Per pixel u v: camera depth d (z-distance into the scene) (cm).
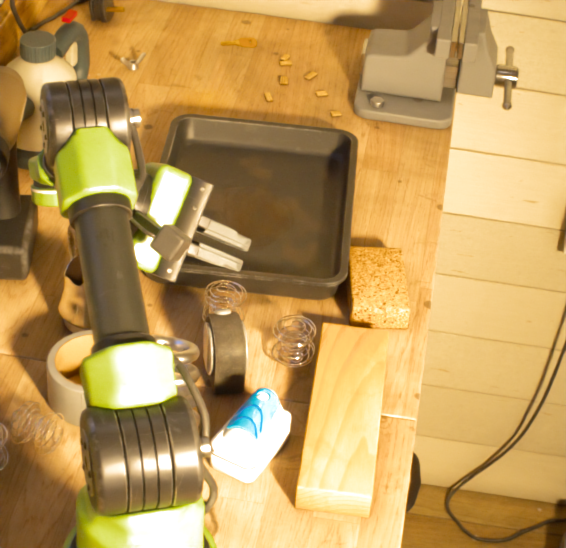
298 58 202.4
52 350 143.4
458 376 247.8
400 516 135.8
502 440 255.1
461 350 244.4
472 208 227.2
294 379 149.9
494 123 217.6
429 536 254.3
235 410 145.6
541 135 217.6
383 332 152.2
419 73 190.7
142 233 130.0
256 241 167.6
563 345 234.5
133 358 99.5
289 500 136.4
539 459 256.5
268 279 157.4
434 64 189.6
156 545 100.7
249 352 152.7
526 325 239.2
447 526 256.4
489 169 222.5
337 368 147.2
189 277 159.1
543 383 246.0
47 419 142.5
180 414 99.1
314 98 194.1
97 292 102.7
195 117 181.7
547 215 225.9
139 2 212.2
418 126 190.5
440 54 185.0
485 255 232.1
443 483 263.4
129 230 105.7
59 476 136.6
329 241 168.6
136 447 97.3
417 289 163.2
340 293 161.7
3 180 158.0
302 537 132.9
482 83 190.4
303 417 145.5
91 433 97.3
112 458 96.7
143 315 102.9
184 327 155.1
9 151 145.9
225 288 159.8
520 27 207.5
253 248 166.5
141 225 127.2
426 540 253.5
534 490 261.1
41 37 171.3
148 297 158.6
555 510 261.2
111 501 97.5
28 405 143.8
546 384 246.0
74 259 152.5
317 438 139.0
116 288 102.5
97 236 104.0
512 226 228.1
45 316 154.8
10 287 158.2
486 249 231.4
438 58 189.0
